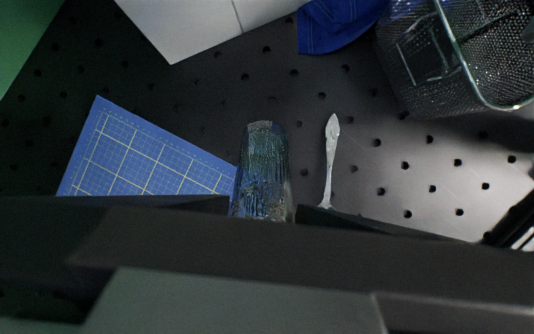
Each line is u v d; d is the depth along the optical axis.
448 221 0.324
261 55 0.323
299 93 0.324
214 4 0.271
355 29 0.307
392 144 0.320
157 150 0.342
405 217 0.332
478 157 0.314
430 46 0.218
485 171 0.315
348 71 0.317
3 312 0.388
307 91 0.323
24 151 0.360
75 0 0.335
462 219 0.322
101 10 0.333
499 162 0.312
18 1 0.296
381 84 0.315
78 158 0.352
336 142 0.321
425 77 0.243
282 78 0.323
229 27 0.305
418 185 0.323
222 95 0.331
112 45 0.337
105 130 0.346
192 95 0.334
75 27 0.338
